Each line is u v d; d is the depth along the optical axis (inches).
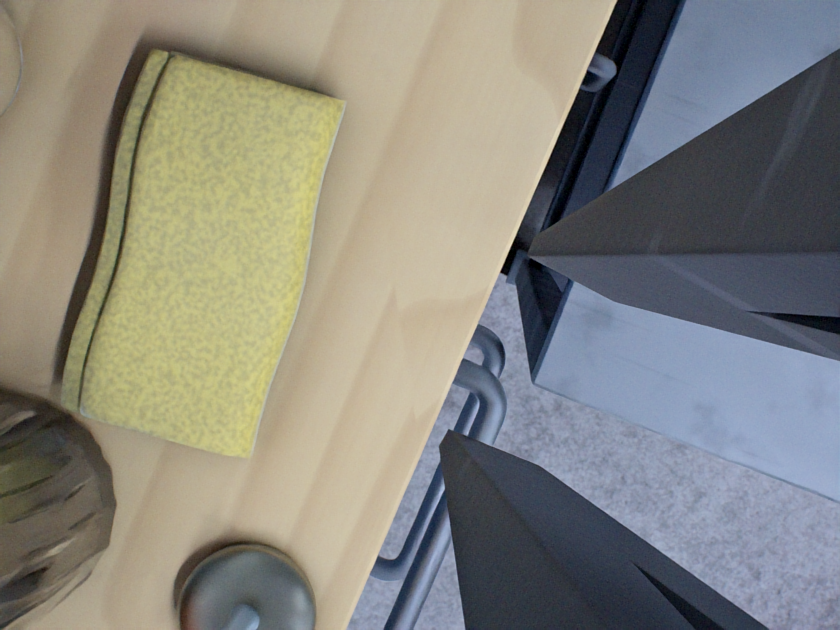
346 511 18.93
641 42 44.36
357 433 18.82
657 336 24.09
